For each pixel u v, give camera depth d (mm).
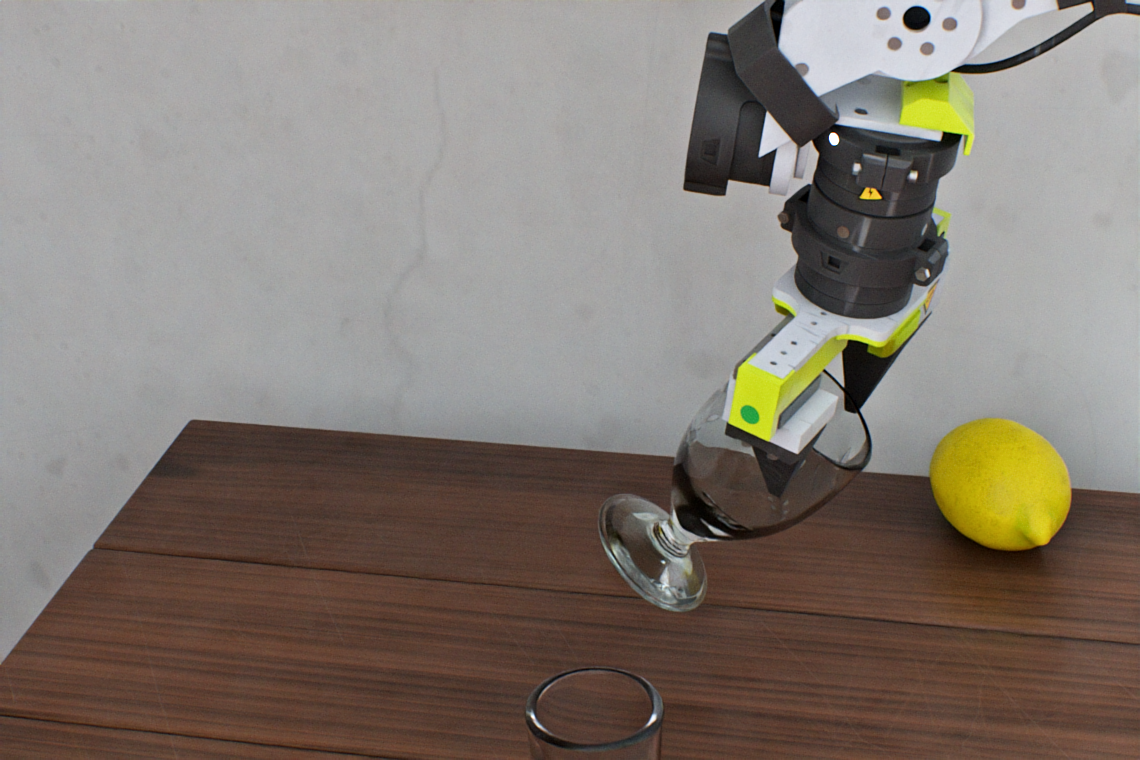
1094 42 1213
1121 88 1222
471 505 1261
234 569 1203
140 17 1332
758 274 1329
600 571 1191
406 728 1062
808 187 958
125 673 1112
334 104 1333
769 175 904
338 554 1215
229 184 1377
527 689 1090
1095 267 1279
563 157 1318
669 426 1397
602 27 1271
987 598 1155
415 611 1159
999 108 1244
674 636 1130
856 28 855
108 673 1113
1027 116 1242
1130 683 1080
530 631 1138
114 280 1432
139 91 1358
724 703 1074
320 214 1374
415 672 1106
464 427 1431
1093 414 1327
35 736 1064
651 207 1322
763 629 1134
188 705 1085
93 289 1439
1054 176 1257
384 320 1403
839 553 1201
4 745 1058
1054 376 1320
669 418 1394
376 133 1337
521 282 1367
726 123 888
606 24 1269
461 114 1318
